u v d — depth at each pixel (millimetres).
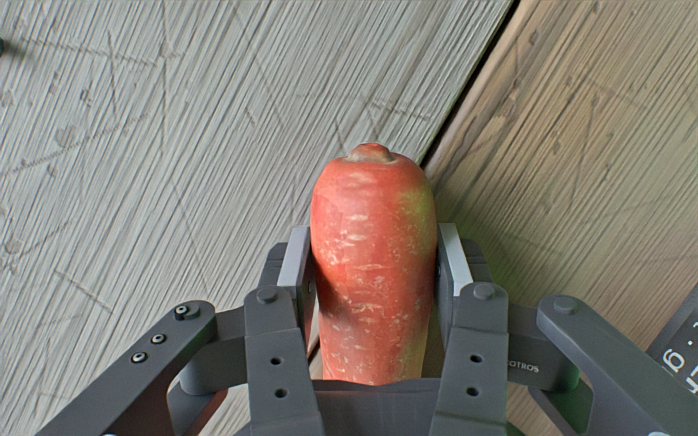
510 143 183
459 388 98
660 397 101
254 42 166
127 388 109
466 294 133
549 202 191
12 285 183
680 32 177
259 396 98
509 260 197
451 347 108
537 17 171
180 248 184
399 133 179
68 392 197
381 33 168
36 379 194
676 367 198
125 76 166
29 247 179
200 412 129
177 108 170
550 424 221
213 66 167
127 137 171
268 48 167
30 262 181
